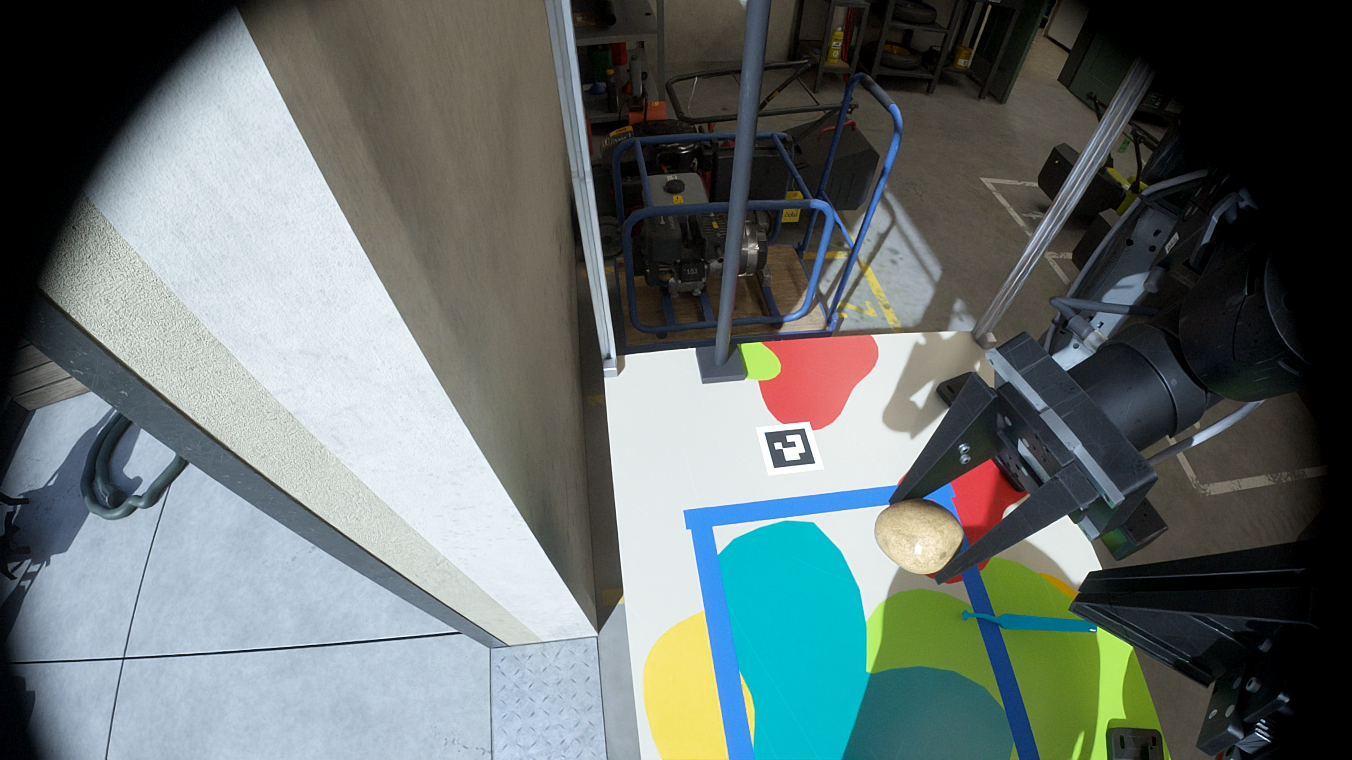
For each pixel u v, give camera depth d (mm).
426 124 391
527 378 779
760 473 602
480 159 576
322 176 234
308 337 334
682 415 641
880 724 476
